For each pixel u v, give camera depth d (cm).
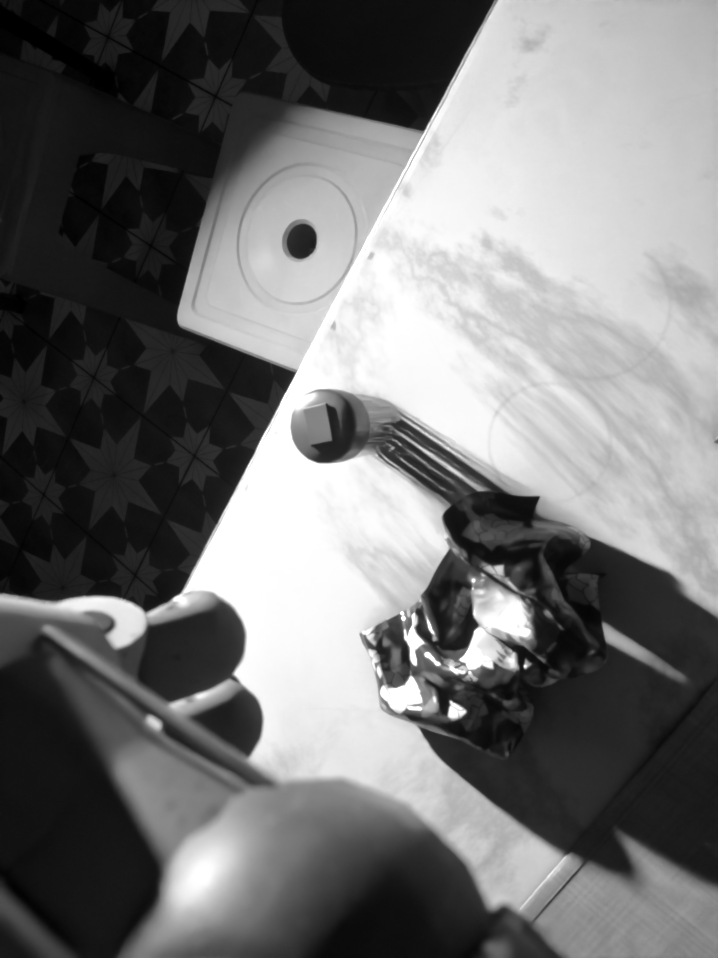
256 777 7.4
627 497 37.5
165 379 140.2
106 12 138.2
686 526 36.5
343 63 99.8
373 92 117.6
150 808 6.8
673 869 37.9
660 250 35.8
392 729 44.4
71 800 7.0
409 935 5.6
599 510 38.1
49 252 97.7
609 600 38.3
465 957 5.9
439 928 5.8
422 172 40.4
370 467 43.4
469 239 39.7
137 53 136.2
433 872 6.3
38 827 6.9
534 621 35.2
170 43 132.8
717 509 35.8
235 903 5.7
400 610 43.4
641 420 36.9
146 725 8.2
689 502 36.3
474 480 40.8
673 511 36.7
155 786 7.1
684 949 38.1
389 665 41.6
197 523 140.1
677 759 37.4
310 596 45.9
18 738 7.3
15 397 157.4
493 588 38.5
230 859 6.0
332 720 46.1
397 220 41.3
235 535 47.9
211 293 81.2
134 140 100.4
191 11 130.4
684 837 37.6
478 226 39.4
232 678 20.0
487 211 39.1
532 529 36.1
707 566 36.2
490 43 38.3
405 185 40.9
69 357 149.9
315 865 5.9
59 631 8.8
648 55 35.2
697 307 35.4
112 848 6.6
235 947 5.4
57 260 99.3
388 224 41.5
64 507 154.3
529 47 37.5
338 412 35.5
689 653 36.9
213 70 129.6
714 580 36.1
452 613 39.7
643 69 35.4
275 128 76.2
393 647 42.0
